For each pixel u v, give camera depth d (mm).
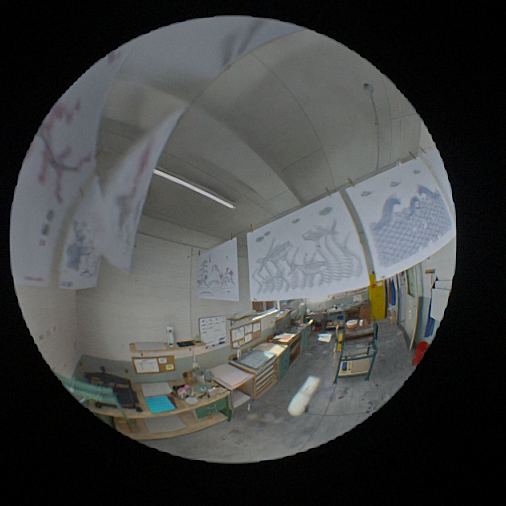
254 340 2083
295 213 753
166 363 978
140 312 1092
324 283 523
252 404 837
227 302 2020
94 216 67
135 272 1221
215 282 1213
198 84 330
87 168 227
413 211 165
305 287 603
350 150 625
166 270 1519
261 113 534
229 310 1988
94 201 392
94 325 605
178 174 977
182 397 562
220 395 709
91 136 143
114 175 80
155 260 1453
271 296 747
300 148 754
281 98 413
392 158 419
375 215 373
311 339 2978
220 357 1510
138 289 1180
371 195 389
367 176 812
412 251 173
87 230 378
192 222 1786
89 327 541
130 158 103
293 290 654
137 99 219
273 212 1629
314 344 2569
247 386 1126
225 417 507
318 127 546
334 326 3020
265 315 2575
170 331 1140
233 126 577
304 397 713
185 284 1641
